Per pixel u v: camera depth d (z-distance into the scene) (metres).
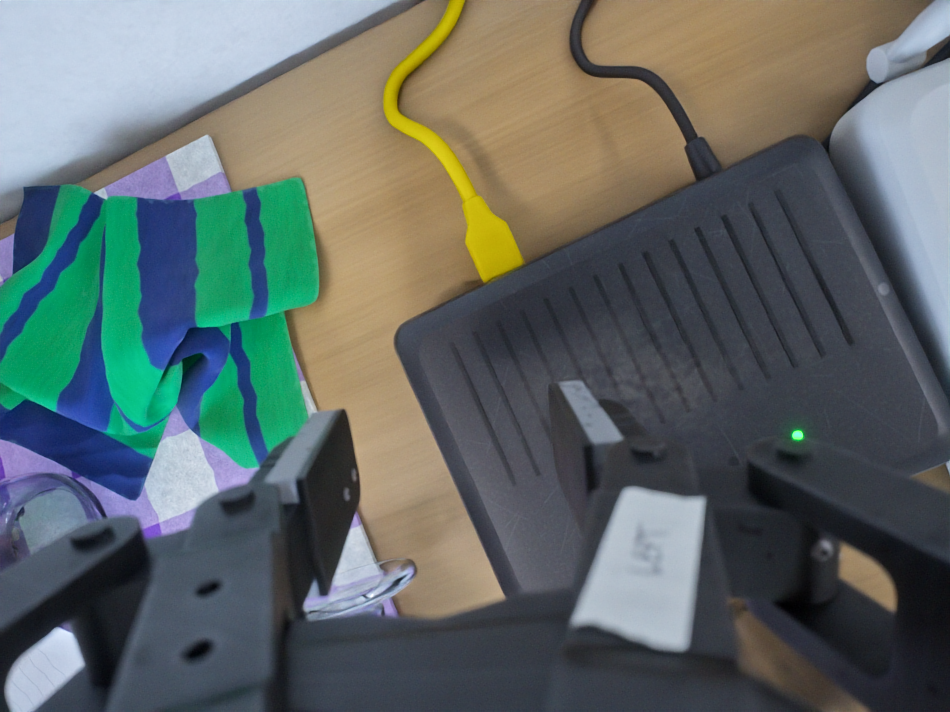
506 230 0.197
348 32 0.235
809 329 0.173
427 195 0.225
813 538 0.074
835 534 0.066
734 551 0.078
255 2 0.201
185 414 0.228
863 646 0.070
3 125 0.208
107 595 0.076
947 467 0.191
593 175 0.215
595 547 0.055
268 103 0.234
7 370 0.222
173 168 0.237
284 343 0.229
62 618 0.068
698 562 0.051
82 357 0.227
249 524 0.078
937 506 0.062
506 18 0.219
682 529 0.055
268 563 0.059
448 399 0.192
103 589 0.074
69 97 0.208
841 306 0.172
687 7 0.209
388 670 0.051
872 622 0.073
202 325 0.205
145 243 0.219
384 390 0.228
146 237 0.220
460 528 0.224
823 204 0.172
